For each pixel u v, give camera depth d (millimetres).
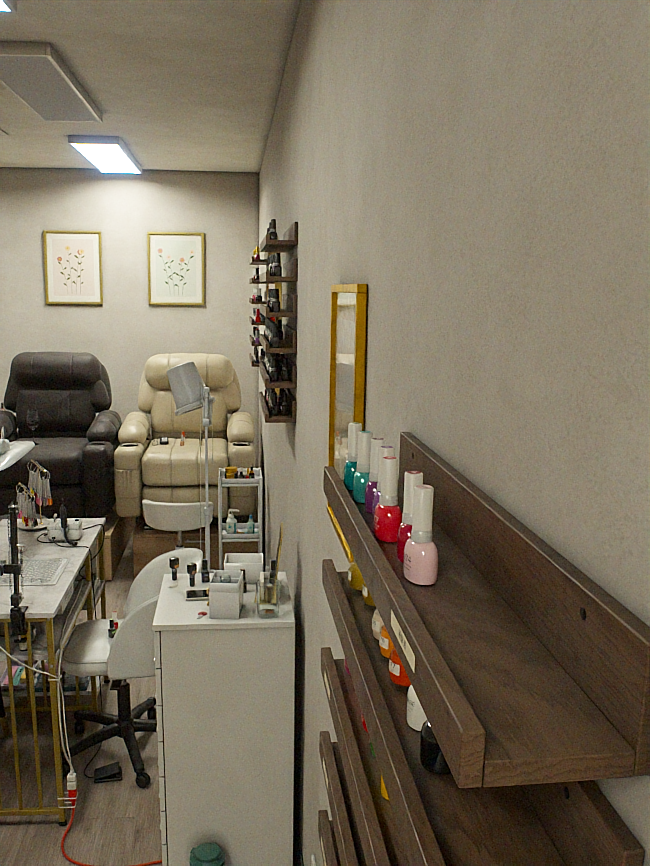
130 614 2847
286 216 2998
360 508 805
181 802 2364
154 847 2631
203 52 2918
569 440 486
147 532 5108
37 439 5355
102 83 3373
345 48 1426
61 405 5404
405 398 950
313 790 2087
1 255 5868
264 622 2282
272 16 2518
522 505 566
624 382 416
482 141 649
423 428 861
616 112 420
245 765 2364
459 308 721
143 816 2790
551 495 514
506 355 598
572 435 482
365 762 754
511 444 589
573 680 451
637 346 402
